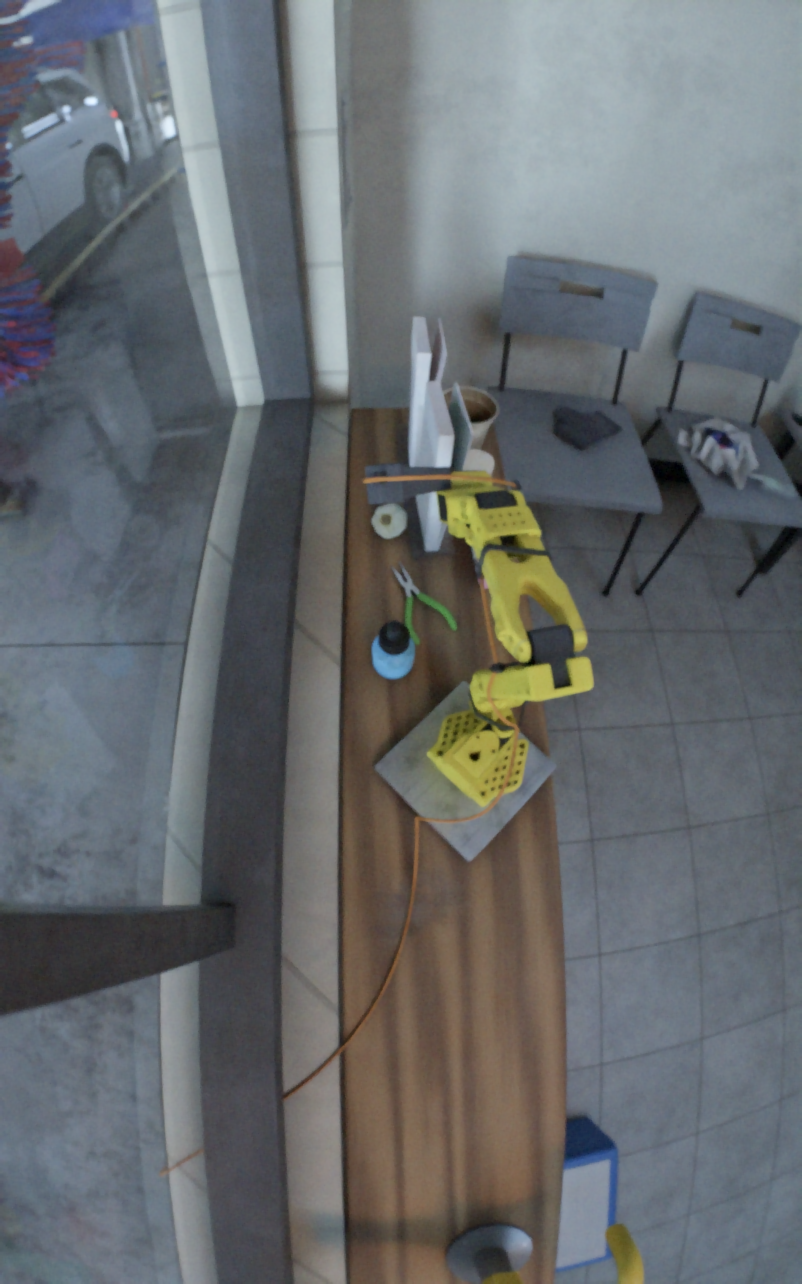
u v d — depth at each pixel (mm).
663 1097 933
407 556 719
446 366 1428
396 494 464
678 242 974
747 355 1162
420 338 615
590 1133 834
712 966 1087
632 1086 958
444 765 521
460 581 702
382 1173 388
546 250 1063
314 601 690
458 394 566
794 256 907
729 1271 583
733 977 1066
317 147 466
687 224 920
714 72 528
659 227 947
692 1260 641
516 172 876
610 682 1450
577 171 851
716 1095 913
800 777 1306
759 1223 661
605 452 1241
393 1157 397
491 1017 471
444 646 661
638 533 1691
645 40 508
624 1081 967
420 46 605
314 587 700
